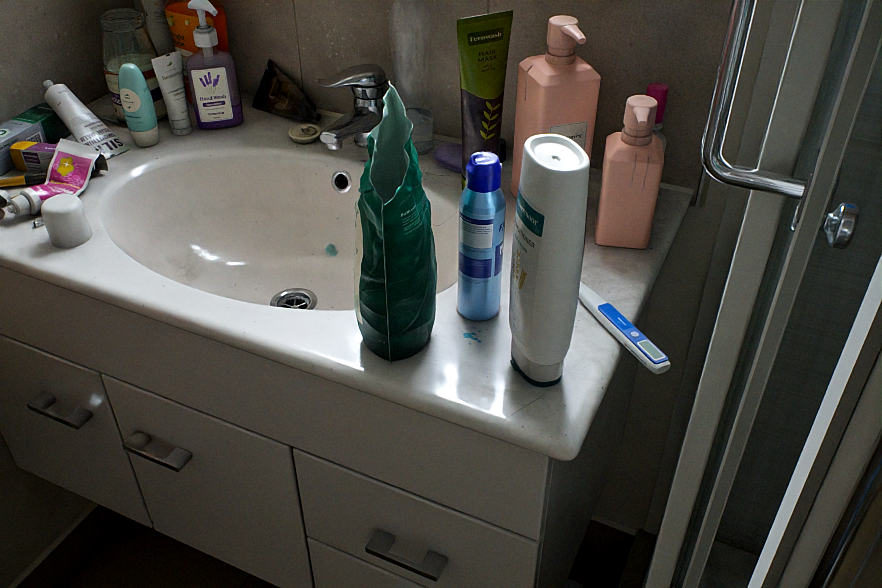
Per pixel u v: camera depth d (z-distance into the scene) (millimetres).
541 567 881
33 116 1127
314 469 920
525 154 652
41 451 1226
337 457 886
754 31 913
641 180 886
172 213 1117
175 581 1498
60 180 1034
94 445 1135
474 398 747
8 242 953
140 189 1091
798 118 447
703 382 576
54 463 1230
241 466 988
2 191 981
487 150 995
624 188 895
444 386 759
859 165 938
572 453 705
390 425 812
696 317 1158
